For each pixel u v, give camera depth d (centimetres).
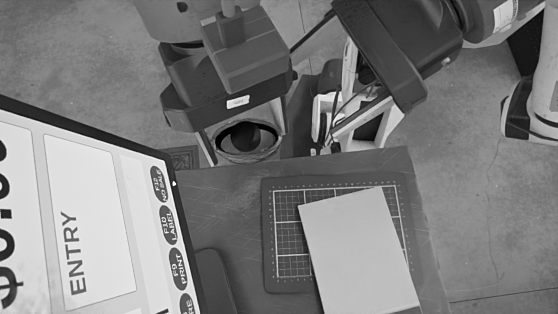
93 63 173.3
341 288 46.6
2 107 23.1
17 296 19.3
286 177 52.0
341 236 48.5
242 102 27.0
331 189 51.5
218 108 26.5
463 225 150.6
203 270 46.4
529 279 143.9
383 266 47.5
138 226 32.0
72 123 29.0
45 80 169.8
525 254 147.1
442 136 163.8
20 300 19.3
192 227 49.7
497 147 162.5
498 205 153.6
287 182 51.8
